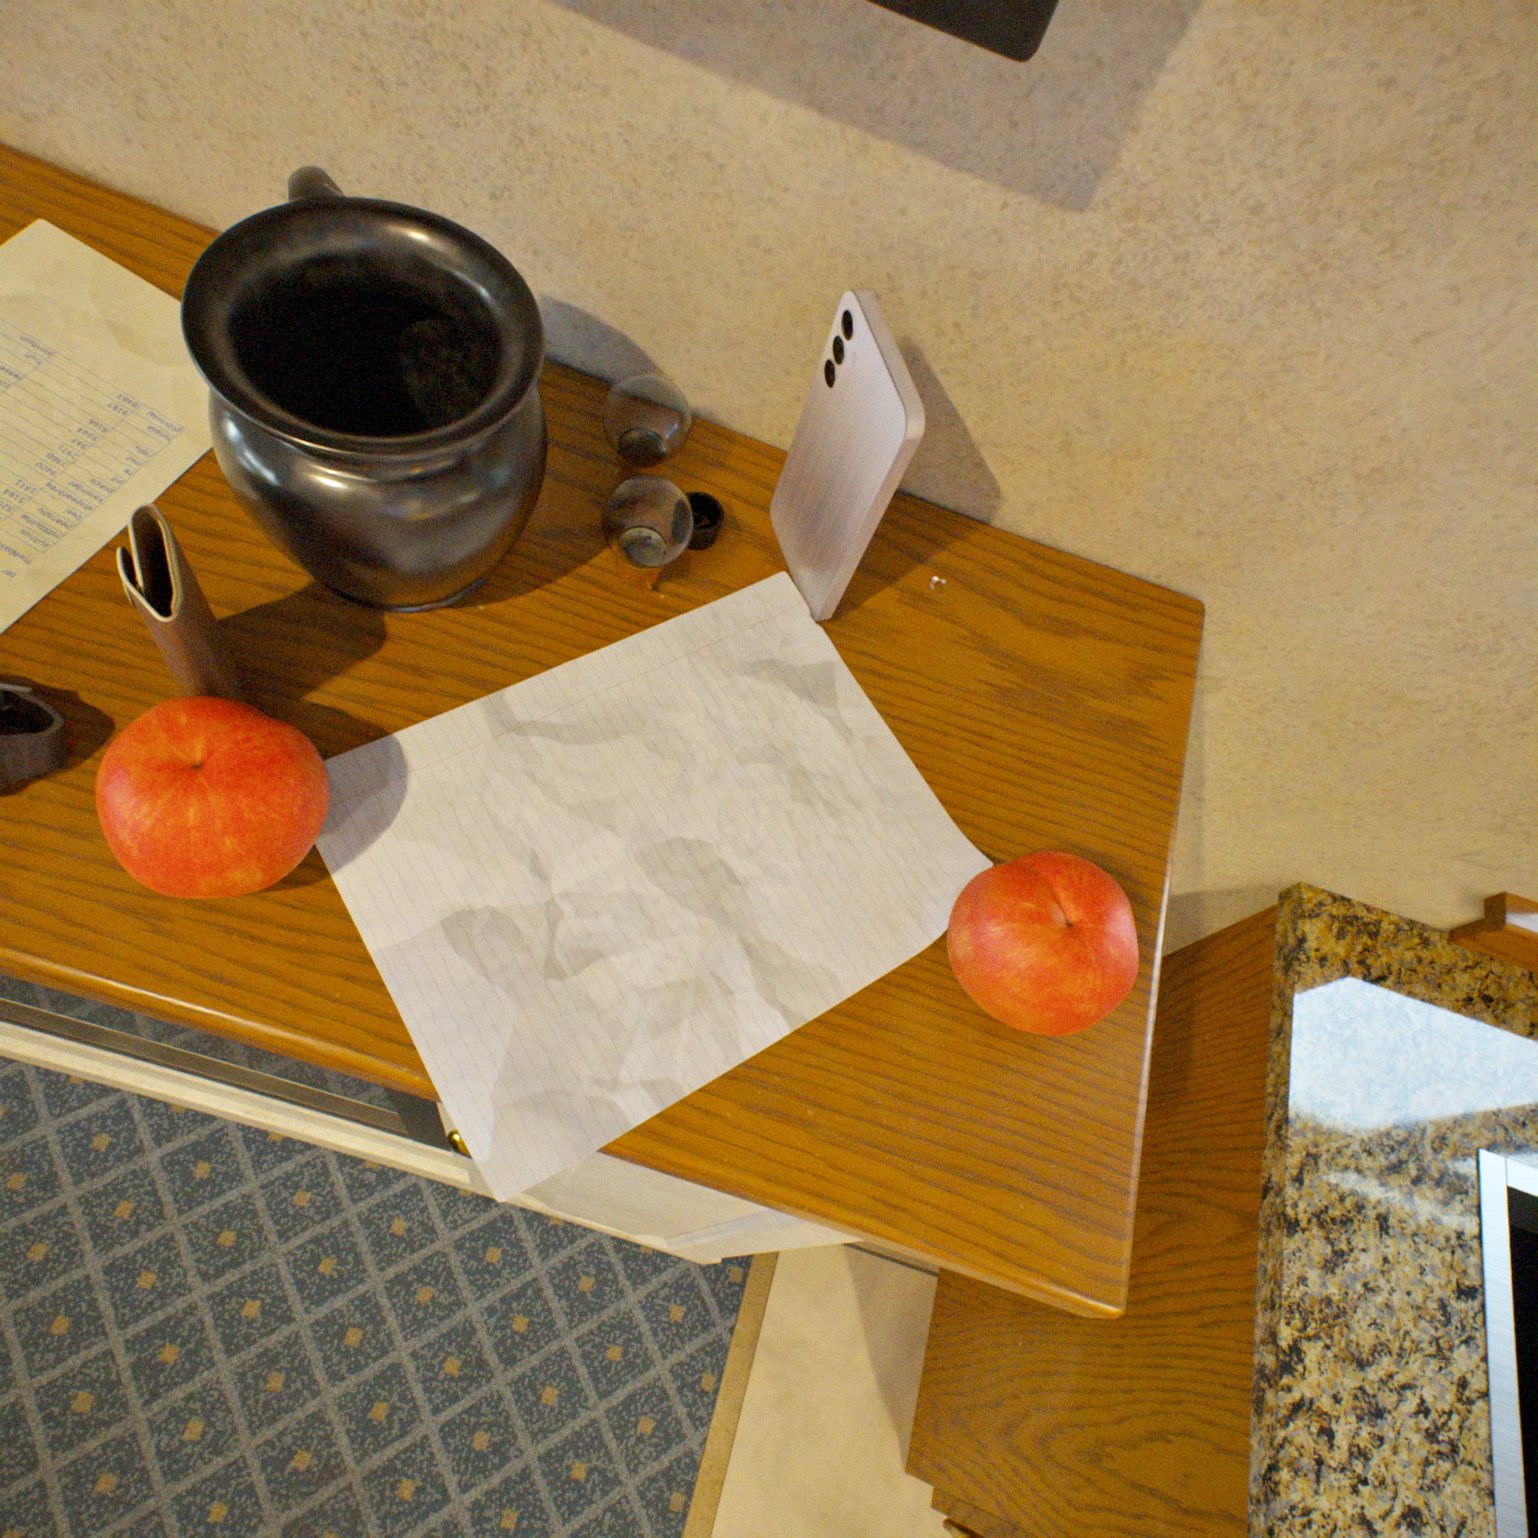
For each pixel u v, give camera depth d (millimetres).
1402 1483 787
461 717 564
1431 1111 900
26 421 582
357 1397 1312
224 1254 1341
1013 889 509
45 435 581
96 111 615
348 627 572
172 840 449
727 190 544
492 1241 1397
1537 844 828
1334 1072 897
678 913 545
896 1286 1468
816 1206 506
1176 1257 979
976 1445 1228
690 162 537
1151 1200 1045
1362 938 951
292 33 542
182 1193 1357
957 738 617
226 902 508
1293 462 592
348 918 515
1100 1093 552
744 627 618
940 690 628
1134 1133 548
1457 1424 810
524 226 595
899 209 528
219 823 452
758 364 629
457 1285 1372
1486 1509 792
